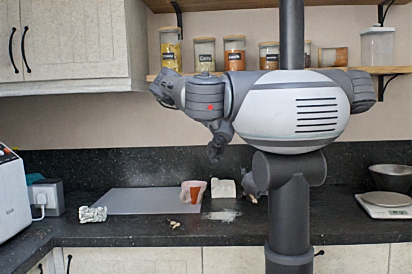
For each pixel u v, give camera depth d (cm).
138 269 116.0
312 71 74.6
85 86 135.3
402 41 159.0
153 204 144.3
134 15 142.1
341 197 145.6
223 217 126.6
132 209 138.9
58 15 130.2
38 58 132.4
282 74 71.5
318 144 70.6
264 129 69.1
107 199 154.0
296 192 76.2
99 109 171.4
